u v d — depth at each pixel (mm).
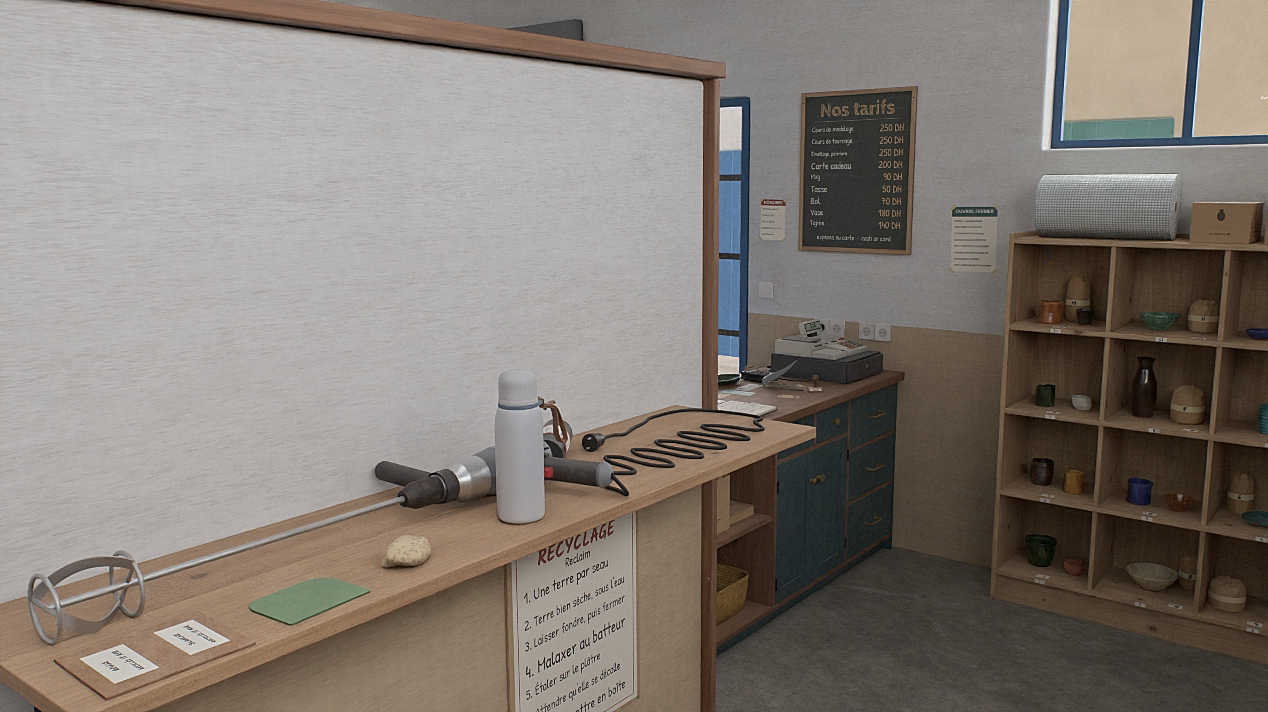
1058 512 4609
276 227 1488
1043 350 4553
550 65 1902
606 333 2105
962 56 4608
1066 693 3665
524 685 1997
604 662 2193
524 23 6213
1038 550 4461
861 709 3563
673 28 5549
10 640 1141
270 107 1461
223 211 1421
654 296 2222
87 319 1292
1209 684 3724
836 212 5085
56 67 1234
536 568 1991
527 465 1498
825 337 5002
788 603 4392
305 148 1512
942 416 4896
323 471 1593
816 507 4422
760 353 5485
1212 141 4160
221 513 1463
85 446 1305
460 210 1761
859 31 4894
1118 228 4036
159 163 1344
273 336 1501
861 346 4940
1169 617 4064
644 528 2277
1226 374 3962
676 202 2251
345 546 1432
